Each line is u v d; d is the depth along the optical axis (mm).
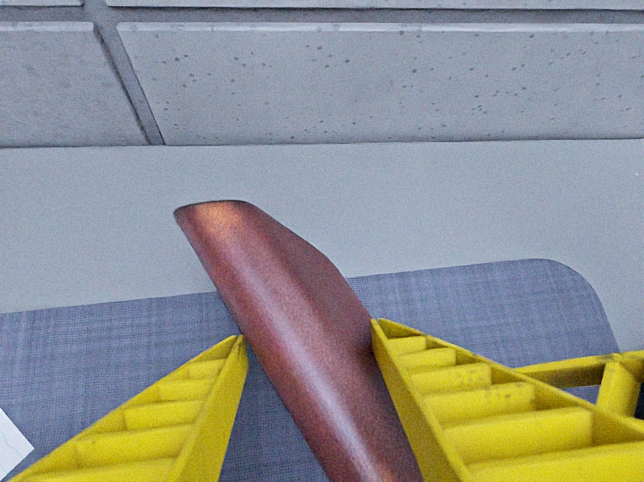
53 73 225
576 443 88
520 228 258
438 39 220
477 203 263
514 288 241
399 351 143
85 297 229
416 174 269
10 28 203
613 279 248
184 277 236
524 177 272
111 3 194
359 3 200
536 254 252
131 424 113
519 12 214
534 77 246
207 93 244
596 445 88
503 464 74
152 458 99
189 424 101
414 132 283
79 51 214
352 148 275
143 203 253
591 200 268
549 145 283
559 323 234
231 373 136
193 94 244
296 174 265
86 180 257
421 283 239
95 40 210
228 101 250
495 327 232
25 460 197
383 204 260
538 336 231
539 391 100
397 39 219
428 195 264
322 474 201
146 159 264
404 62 232
